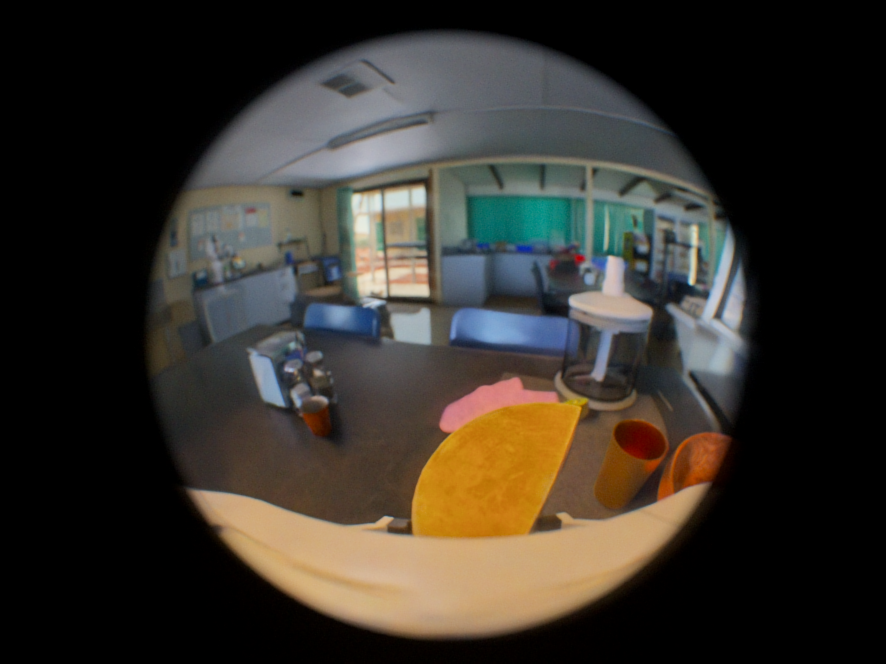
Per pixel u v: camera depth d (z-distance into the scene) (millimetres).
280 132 1637
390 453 406
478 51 904
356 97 1407
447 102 1668
